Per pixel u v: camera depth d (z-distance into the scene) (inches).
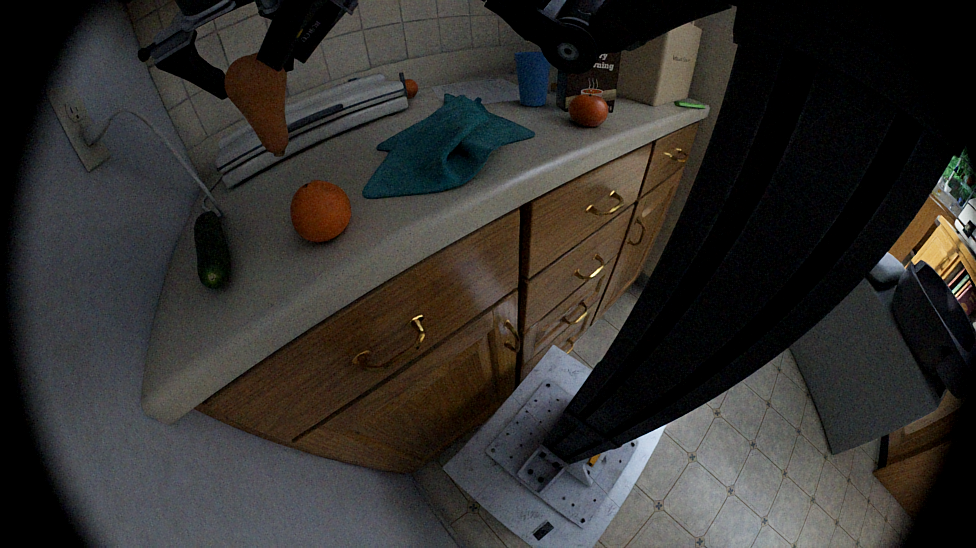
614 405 6.76
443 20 23.26
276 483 9.35
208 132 15.47
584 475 14.62
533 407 20.68
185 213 12.71
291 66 7.66
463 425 28.48
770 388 33.77
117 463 2.49
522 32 8.35
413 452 24.52
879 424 14.57
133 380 4.61
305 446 12.19
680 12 5.07
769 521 19.98
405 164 12.34
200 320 6.79
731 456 28.45
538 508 15.81
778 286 2.32
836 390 24.78
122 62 5.27
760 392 33.81
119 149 6.07
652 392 5.27
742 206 2.51
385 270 9.15
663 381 4.82
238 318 6.83
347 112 16.84
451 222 9.93
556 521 15.05
